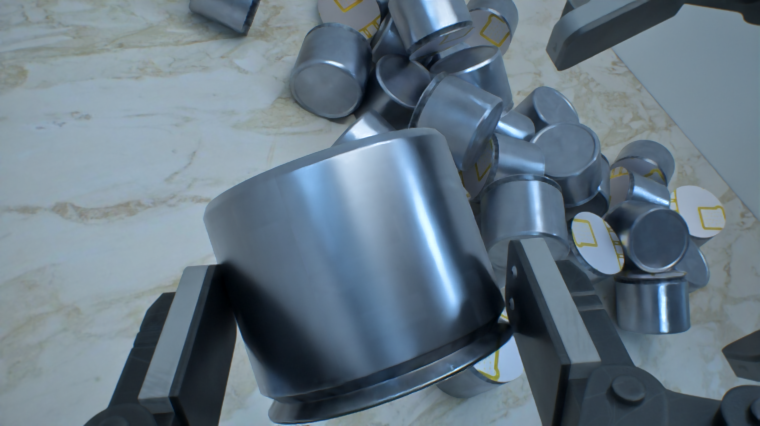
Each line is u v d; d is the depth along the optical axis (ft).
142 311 1.138
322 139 1.574
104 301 1.113
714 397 1.836
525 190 1.328
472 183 1.565
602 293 1.819
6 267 1.060
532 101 1.866
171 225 1.252
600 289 1.824
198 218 1.290
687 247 1.702
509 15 1.984
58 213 1.151
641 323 1.648
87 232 1.160
